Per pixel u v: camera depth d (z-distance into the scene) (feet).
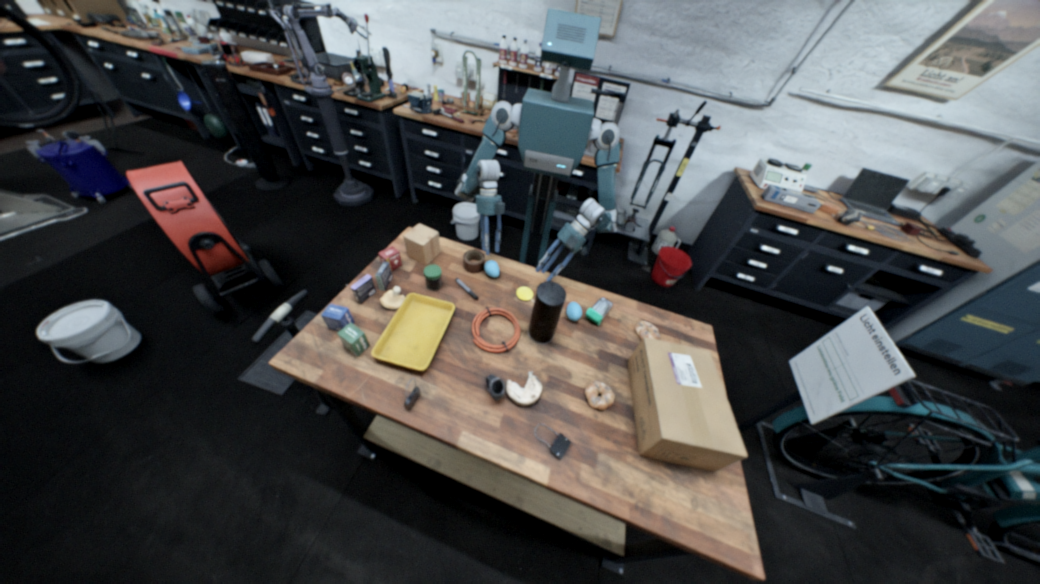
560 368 3.151
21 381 4.925
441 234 8.966
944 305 6.824
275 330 6.123
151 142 10.593
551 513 4.002
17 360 5.125
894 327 7.709
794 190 7.103
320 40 9.509
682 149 8.496
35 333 5.479
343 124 8.848
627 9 6.494
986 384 7.525
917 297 7.025
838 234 6.516
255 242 7.792
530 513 4.000
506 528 4.380
